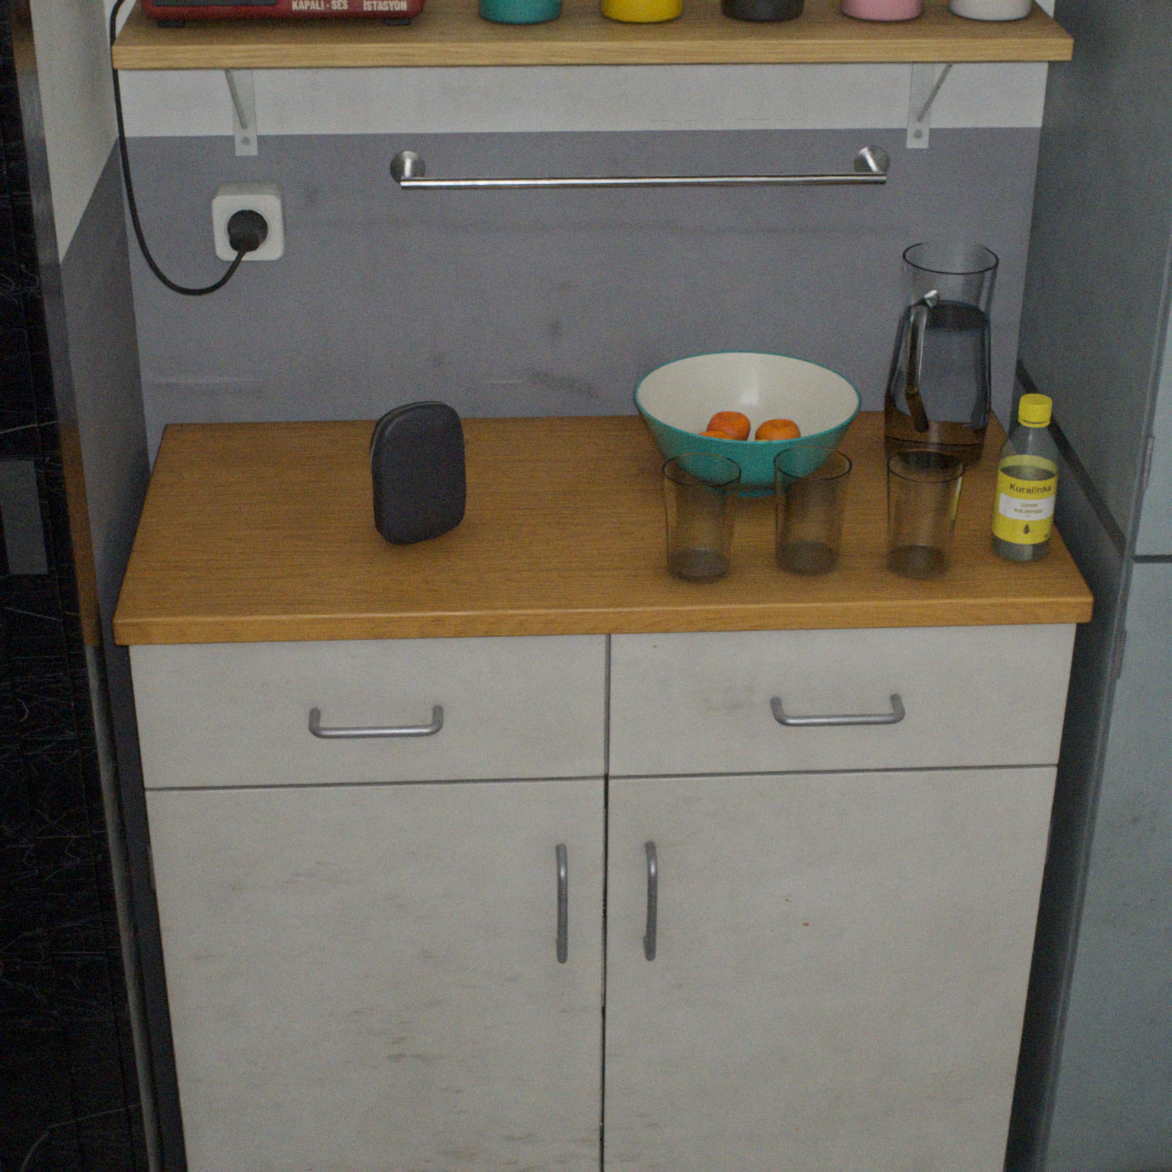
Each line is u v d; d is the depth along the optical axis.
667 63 1.897
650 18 1.933
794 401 2.178
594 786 2.007
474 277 2.192
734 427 2.132
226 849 2.017
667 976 2.119
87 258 1.921
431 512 1.994
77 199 1.877
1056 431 2.110
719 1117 2.212
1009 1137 2.359
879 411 2.275
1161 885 2.054
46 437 1.692
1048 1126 2.206
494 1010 2.127
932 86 2.120
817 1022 2.159
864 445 2.201
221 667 1.922
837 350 2.254
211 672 1.924
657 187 2.158
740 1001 2.140
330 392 2.244
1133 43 1.839
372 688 1.942
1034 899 2.100
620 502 2.084
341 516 2.054
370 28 1.919
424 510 1.989
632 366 2.249
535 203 2.158
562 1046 2.154
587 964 2.106
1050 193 2.112
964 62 2.114
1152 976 2.108
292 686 1.936
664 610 1.907
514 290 2.201
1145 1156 2.223
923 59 1.907
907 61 1.908
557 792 2.007
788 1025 2.158
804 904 2.087
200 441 2.199
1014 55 1.910
